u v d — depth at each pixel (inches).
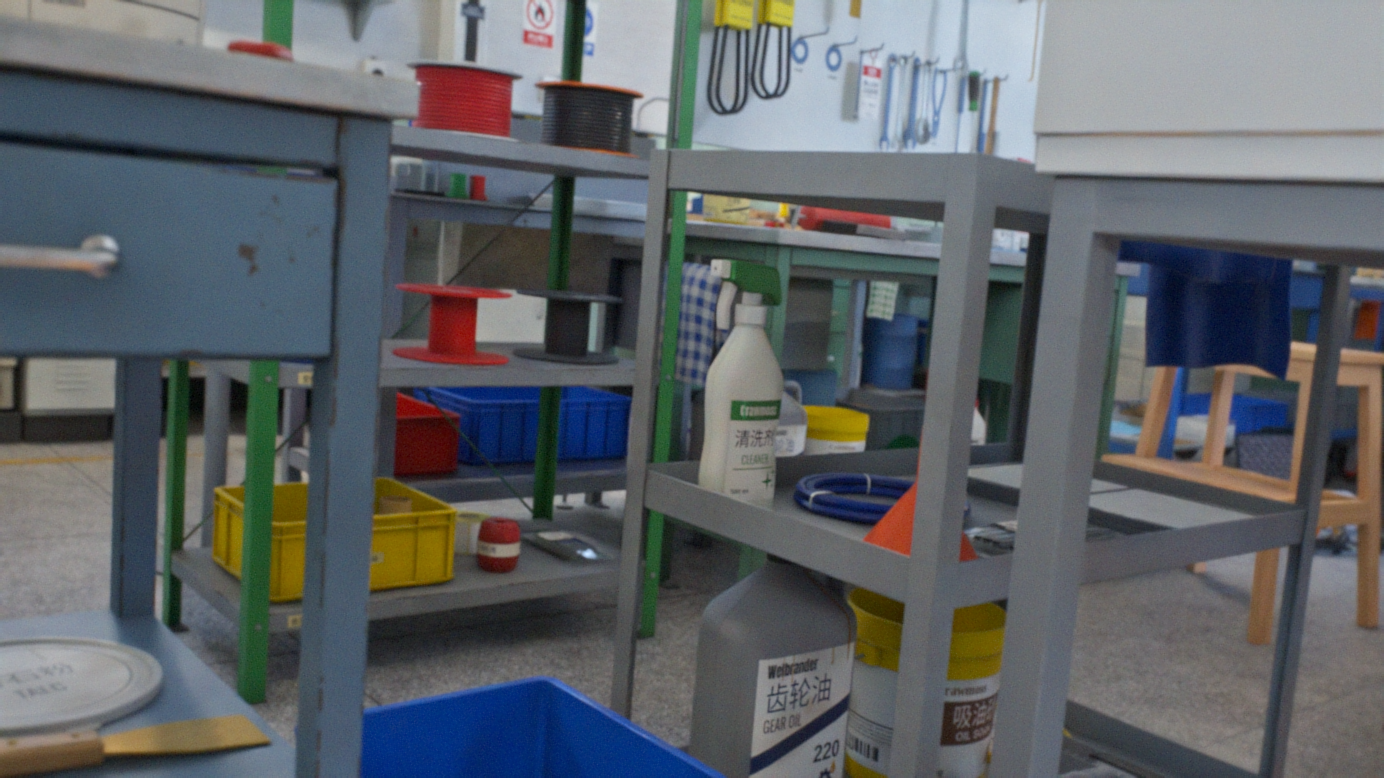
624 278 146.00
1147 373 302.81
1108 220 34.54
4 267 23.30
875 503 54.66
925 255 115.49
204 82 24.81
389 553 88.72
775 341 106.02
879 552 43.82
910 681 42.63
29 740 29.73
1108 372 139.12
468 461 121.70
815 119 125.11
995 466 67.56
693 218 213.84
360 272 27.84
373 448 28.62
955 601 42.83
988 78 141.12
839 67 126.22
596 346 147.52
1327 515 121.12
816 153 45.97
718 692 53.25
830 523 53.66
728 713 52.82
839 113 127.10
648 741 47.09
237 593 85.44
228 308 26.03
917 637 42.37
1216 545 54.01
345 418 28.09
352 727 29.25
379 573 88.44
